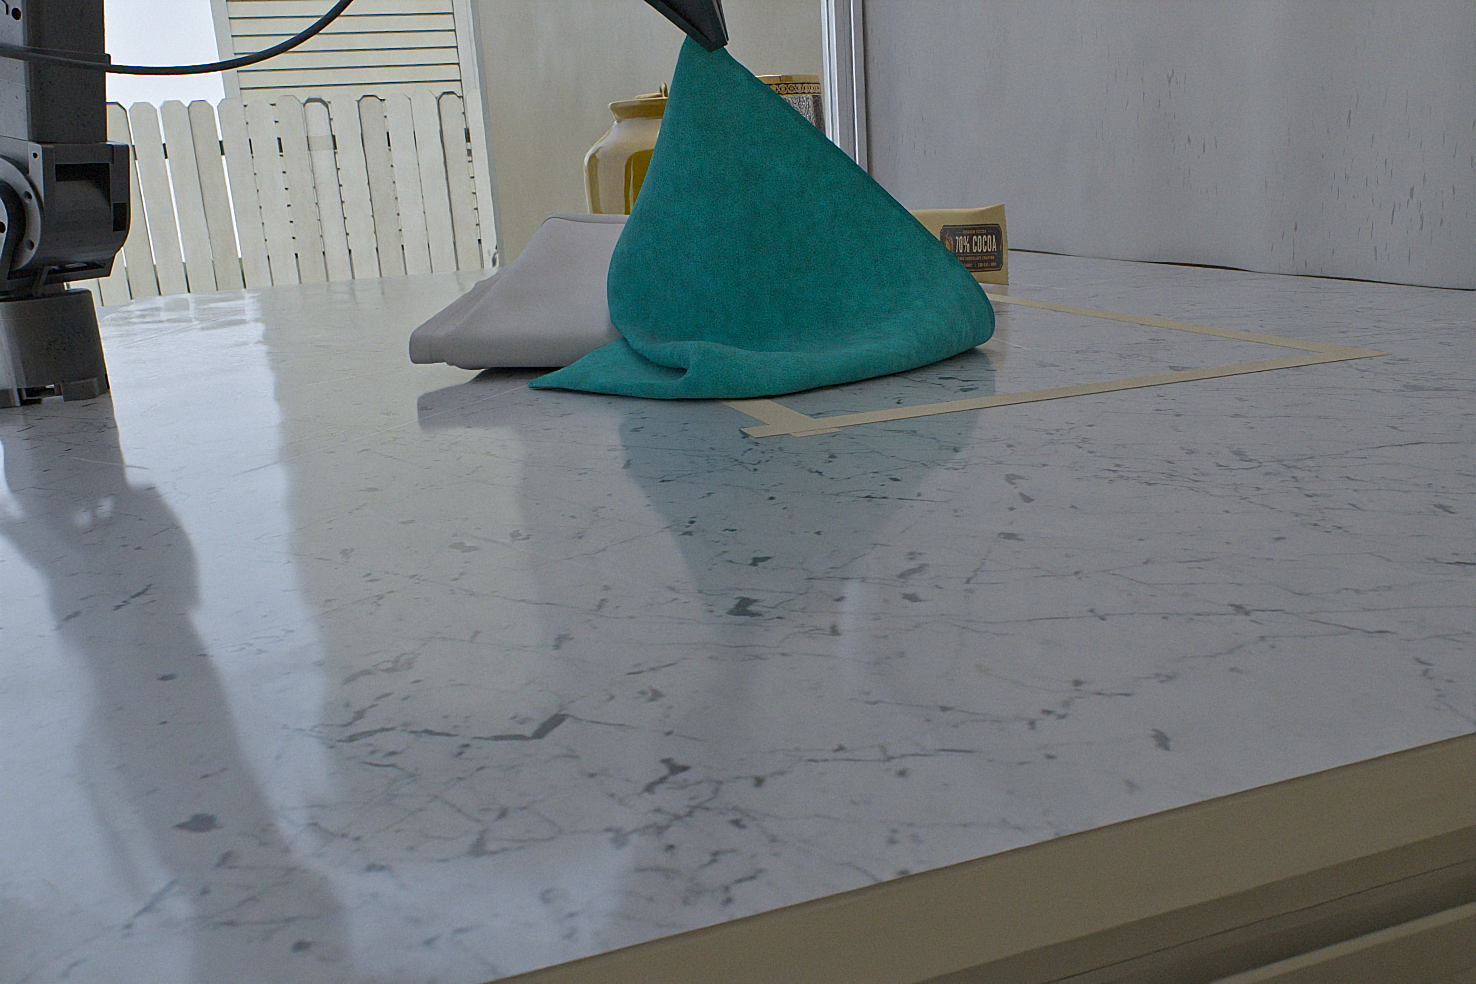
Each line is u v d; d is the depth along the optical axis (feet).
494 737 0.813
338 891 0.647
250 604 1.105
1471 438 1.414
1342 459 1.360
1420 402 1.610
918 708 0.817
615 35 10.298
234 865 0.678
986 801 0.696
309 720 0.857
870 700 0.834
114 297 23.103
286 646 0.998
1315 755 0.724
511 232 16.991
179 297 4.501
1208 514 1.194
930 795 0.706
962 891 0.643
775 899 0.616
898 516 1.250
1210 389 1.773
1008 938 0.660
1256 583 1.004
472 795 0.739
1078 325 2.464
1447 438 1.421
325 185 23.898
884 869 0.636
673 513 1.311
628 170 3.308
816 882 0.629
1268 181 3.114
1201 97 3.371
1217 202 3.371
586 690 0.878
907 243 2.130
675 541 1.213
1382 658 0.850
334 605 1.089
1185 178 3.474
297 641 1.008
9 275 2.213
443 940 0.600
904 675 0.870
